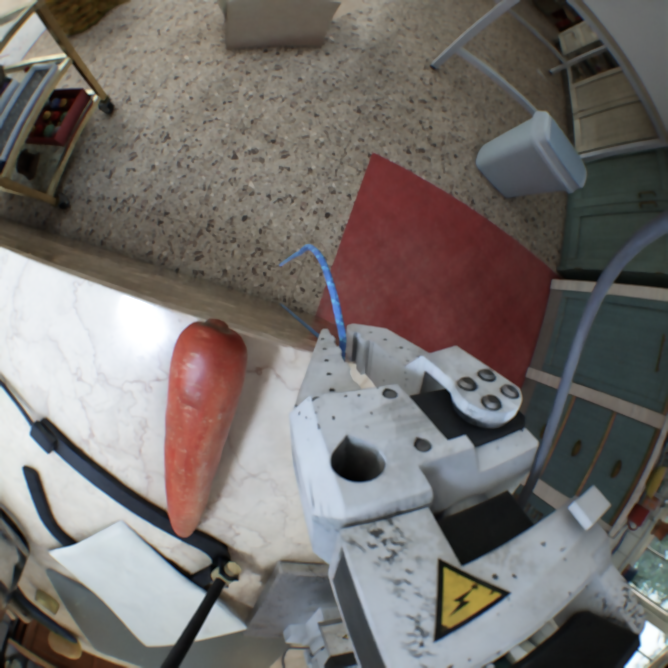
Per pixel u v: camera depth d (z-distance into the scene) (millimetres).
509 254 1239
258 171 905
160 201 829
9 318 113
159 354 150
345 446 69
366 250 1048
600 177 1051
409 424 70
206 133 829
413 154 1040
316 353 117
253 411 170
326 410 74
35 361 124
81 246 560
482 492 58
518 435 70
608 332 955
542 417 1193
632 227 862
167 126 781
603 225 1047
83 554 132
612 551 711
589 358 1032
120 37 587
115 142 730
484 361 1279
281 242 965
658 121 428
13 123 290
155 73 707
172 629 147
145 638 133
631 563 602
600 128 981
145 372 149
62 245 428
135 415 150
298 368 174
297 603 191
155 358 150
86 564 133
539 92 1203
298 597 189
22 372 120
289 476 183
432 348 1183
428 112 1029
